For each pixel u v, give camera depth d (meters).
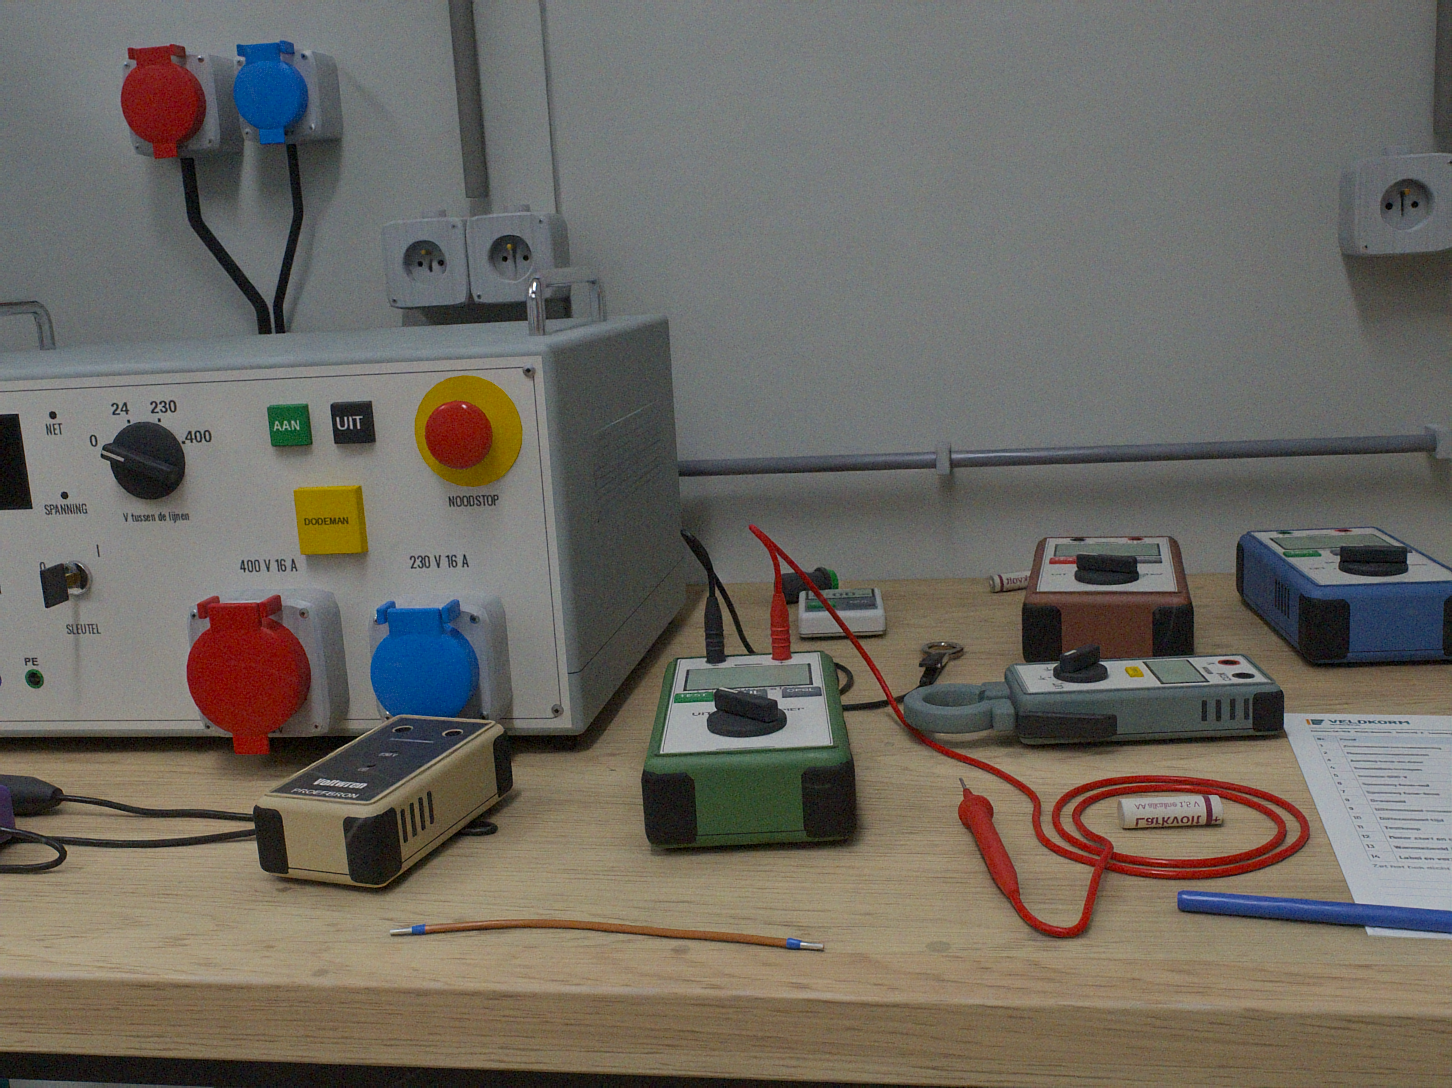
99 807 0.861
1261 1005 0.569
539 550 0.876
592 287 1.086
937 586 1.284
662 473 1.132
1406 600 0.968
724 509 1.337
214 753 0.947
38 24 1.350
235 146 1.327
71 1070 0.733
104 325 1.399
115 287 1.389
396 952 0.656
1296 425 1.243
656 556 1.109
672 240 1.297
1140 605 0.984
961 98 1.234
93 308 1.397
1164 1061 0.579
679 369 1.318
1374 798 0.761
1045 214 1.242
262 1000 0.639
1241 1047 0.573
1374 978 0.584
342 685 0.905
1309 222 1.210
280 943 0.671
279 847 0.728
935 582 1.299
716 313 1.303
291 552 0.902
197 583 0.916
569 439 0.881
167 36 1.333
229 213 1.357
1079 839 0.724
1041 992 0.588
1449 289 1.203
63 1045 0.661
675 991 0.608
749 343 1.304
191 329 1.385
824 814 0.732
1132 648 0.991
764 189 1.275
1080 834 0.740
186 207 1.326
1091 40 1.209
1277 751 0.838
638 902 0.692
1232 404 1.248
